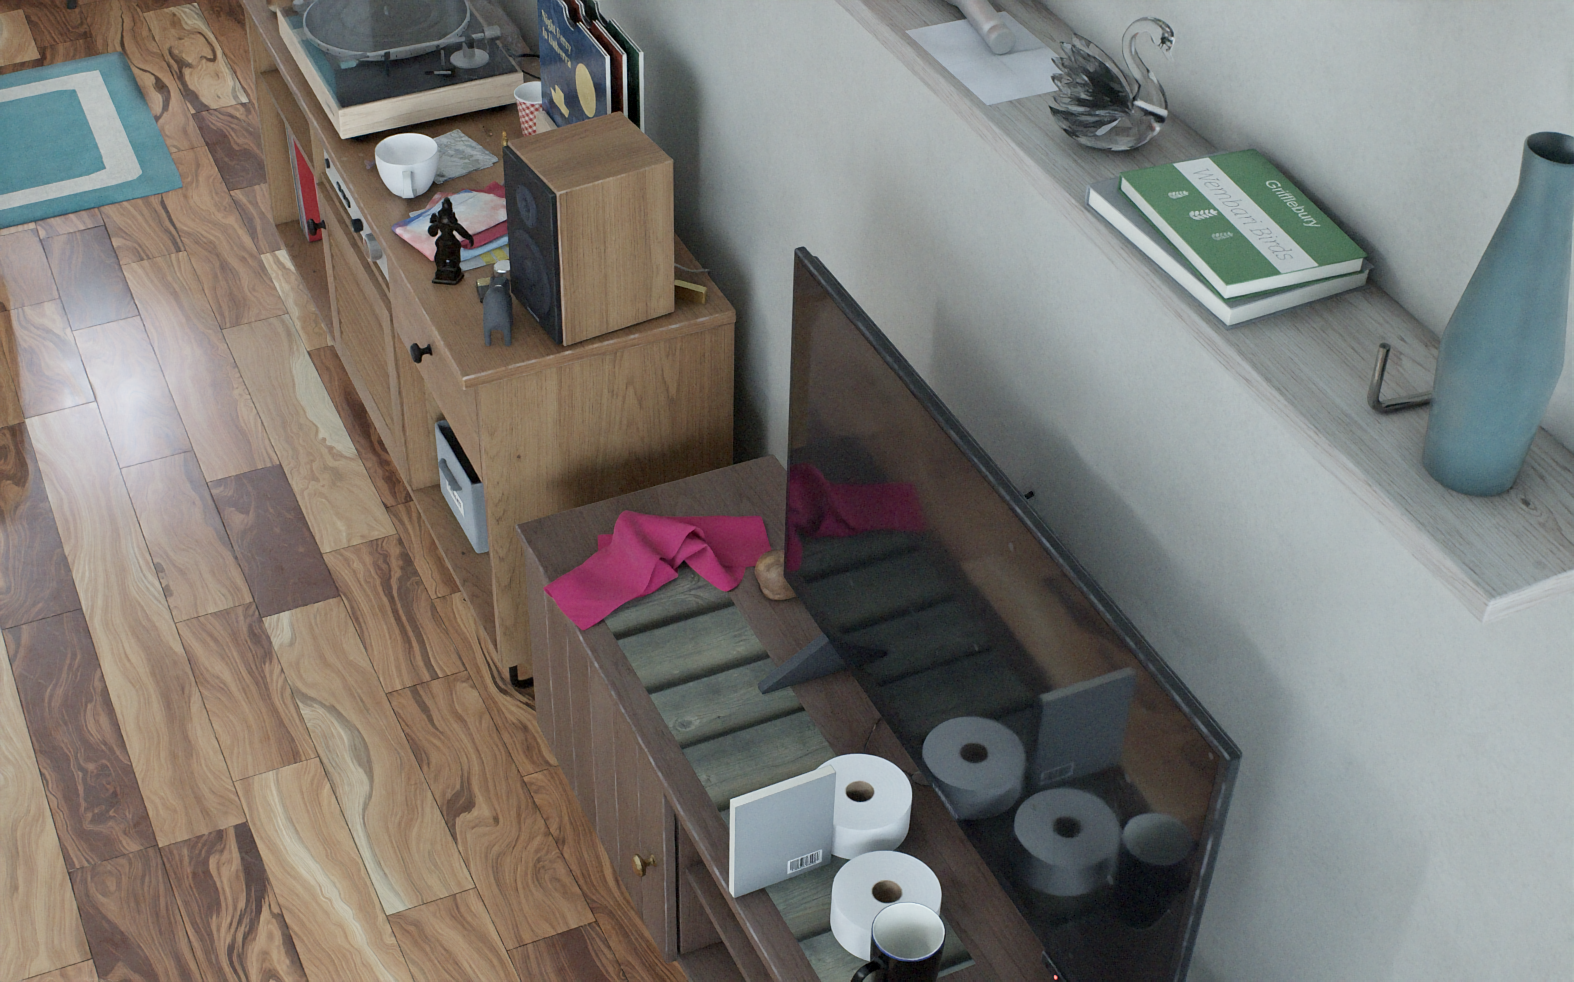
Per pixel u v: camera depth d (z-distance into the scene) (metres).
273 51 3.956
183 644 3.798
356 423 4.308
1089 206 2.048
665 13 3.482
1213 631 2.404
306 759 3.593
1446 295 1.877
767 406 3.525
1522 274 1.597
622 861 3.174
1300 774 2.310
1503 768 1.974
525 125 3.704
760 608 3.072
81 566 3.950
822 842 2.671
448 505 3.891
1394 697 2.110
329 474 4.181
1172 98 2.196
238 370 4.436
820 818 2.639
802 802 2.602
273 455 4.222
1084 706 2.268
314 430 4.287
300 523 4.065
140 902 3.339
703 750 2.852
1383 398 1.827
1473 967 2.097
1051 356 2.587
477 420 3.275
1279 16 1.991
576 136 3.190
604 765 3.116
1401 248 1.918
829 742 2.872
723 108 3.357
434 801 3.530
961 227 2.716
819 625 2.947
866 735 2.883
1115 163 2.116
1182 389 2.331
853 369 2.602
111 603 3.875
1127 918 2.303
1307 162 2.014
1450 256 1.857
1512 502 1.722
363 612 3.879
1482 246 1.814
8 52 5.497
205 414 4.318
